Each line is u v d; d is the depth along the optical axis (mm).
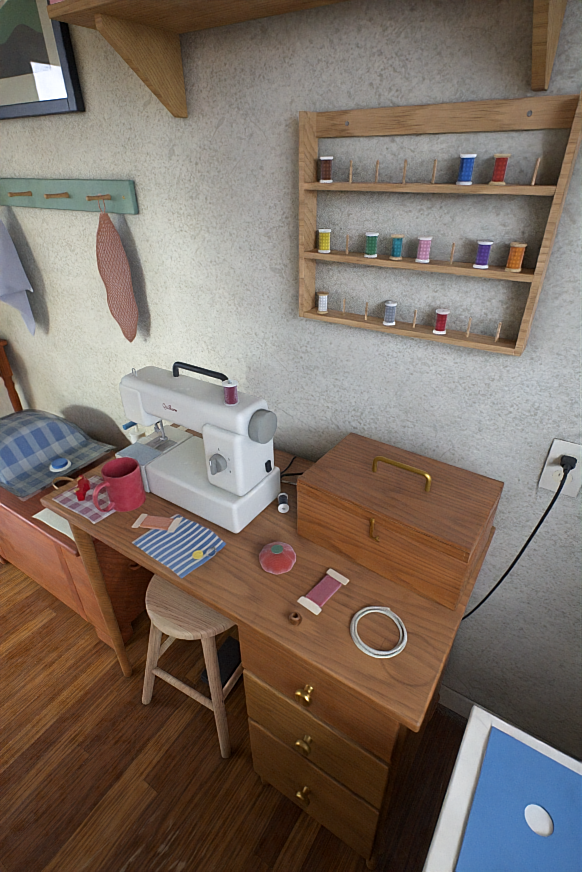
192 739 1312
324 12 769
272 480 1021
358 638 748
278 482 1048
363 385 1052
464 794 560
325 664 718
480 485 866
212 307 1205
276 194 963
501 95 689
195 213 1101
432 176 761
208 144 1000
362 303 964
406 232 852
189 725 1344
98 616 1483
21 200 1428
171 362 1399
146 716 1367
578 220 704
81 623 1646
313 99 839
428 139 767
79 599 1512
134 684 1452
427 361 941
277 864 1076
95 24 855
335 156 862
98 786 1214
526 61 657
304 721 852
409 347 949
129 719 1360
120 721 1355
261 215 1004
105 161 1187
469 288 834
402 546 804
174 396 940
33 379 1964
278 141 910
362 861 1080
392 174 821
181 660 1521
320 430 1186
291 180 931
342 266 952
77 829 1136
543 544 978
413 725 644
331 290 991
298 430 1229
